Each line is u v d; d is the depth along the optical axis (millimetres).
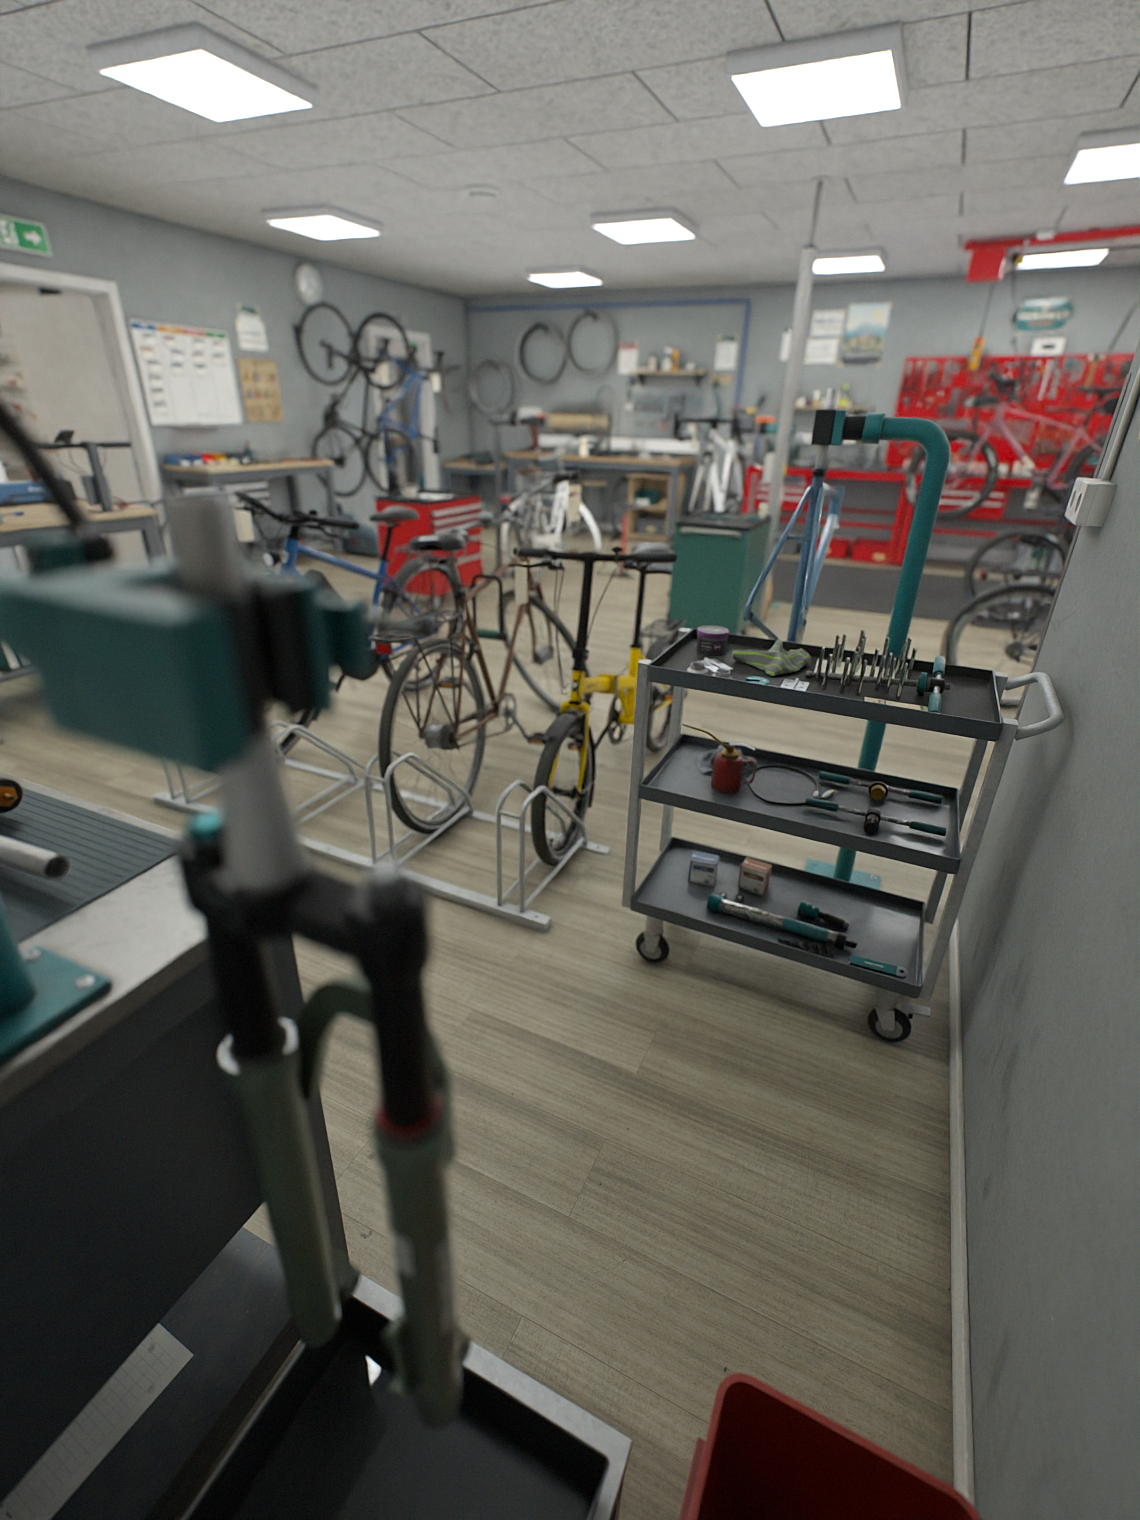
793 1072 1724
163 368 5777
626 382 8558
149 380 5695
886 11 2452
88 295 5342
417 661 2367
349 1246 1350
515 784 2138
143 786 2913
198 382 6062
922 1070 1740
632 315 8253
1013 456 7243
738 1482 967
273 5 2513
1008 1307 1041
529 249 6196
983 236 5456
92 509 3557
